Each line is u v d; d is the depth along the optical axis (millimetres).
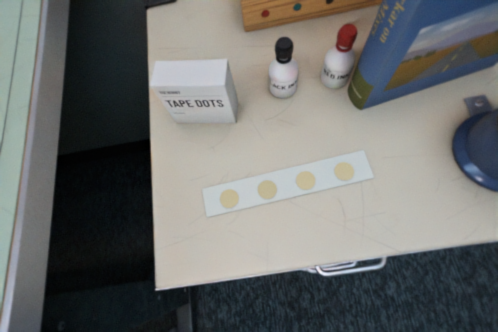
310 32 368
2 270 213
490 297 965
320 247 284
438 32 229
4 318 203
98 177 1289
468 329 945
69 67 762
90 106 935
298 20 372
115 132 1116
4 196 233
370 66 265
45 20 296
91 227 1217
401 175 296
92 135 1112
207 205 310
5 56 283
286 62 291
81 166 1318
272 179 310
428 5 196
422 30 220
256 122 336
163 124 351
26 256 224
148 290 724
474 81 320
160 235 307
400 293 999
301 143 321
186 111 318
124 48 726
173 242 303
